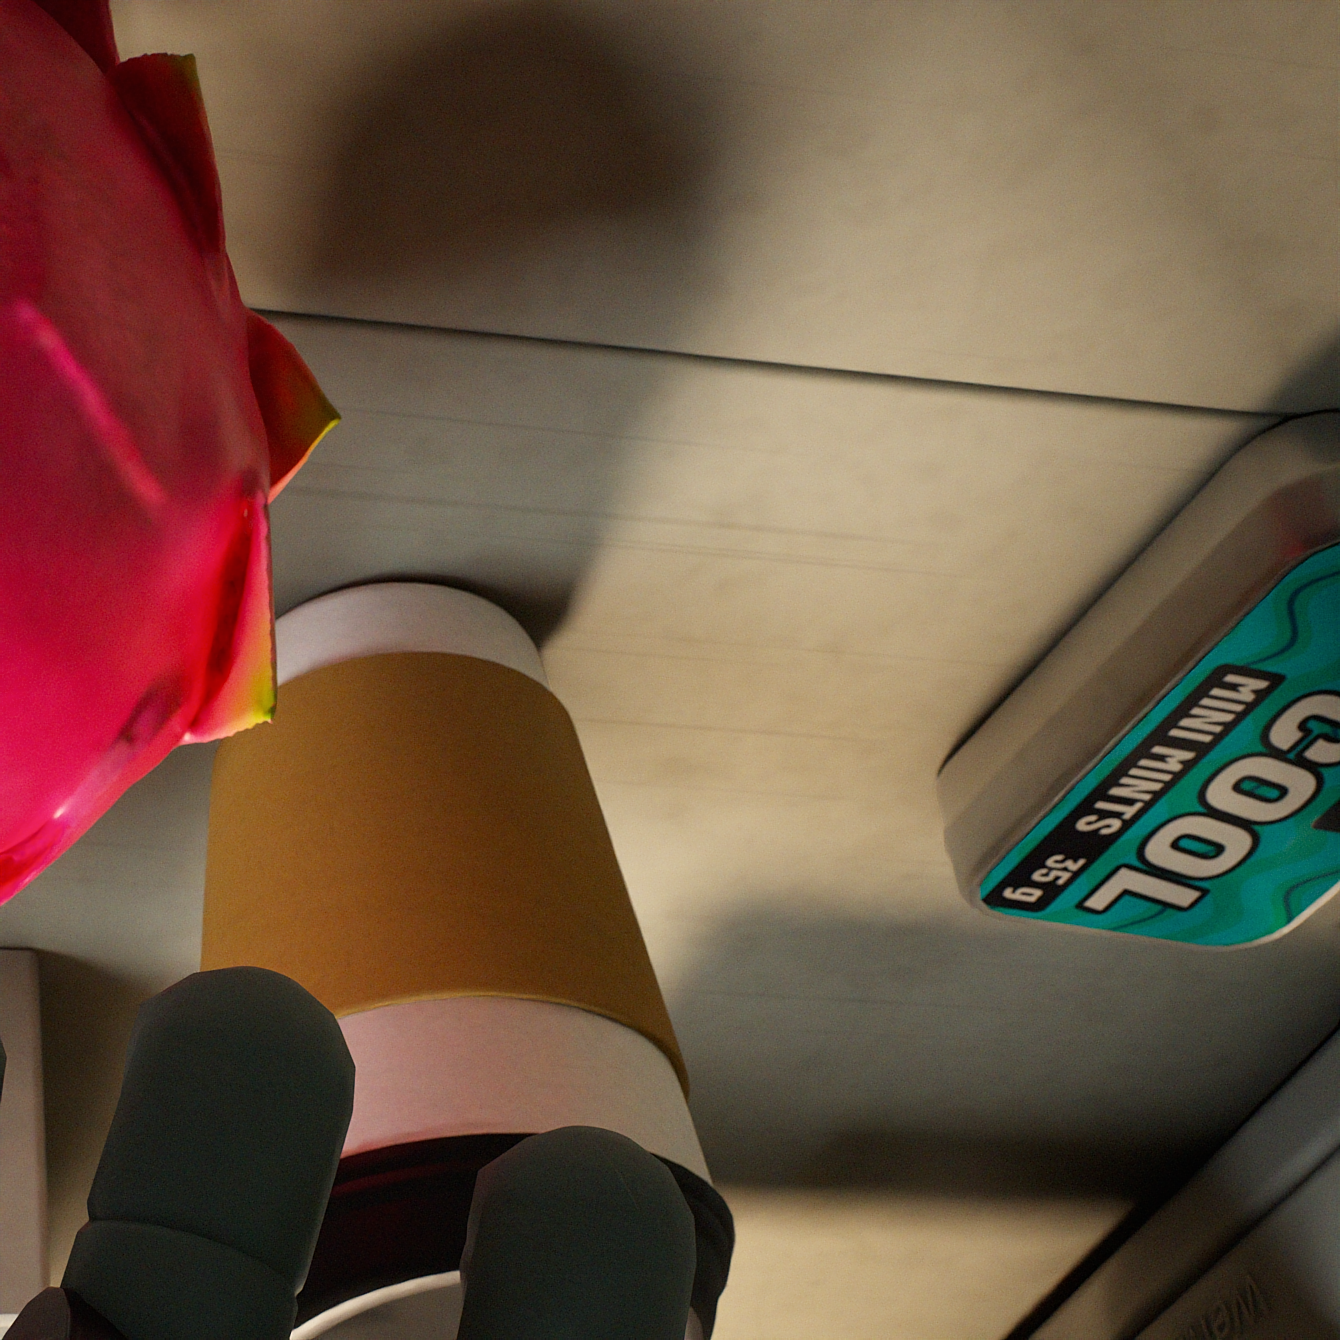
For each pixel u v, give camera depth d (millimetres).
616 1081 334
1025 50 318
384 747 361
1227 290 352
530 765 364
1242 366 364
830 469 374
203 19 307
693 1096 510
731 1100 513
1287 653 379
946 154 330
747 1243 561
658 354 355
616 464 370
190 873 440
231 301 272
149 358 247
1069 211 339
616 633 399
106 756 258
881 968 479
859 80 320
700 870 450
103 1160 162
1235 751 397
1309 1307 498
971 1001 490
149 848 434
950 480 378
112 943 455
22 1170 430
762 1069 504
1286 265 349
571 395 359
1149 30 317
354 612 379
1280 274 351
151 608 253
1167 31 318
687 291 345
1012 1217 560
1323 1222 496
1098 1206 559
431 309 345
